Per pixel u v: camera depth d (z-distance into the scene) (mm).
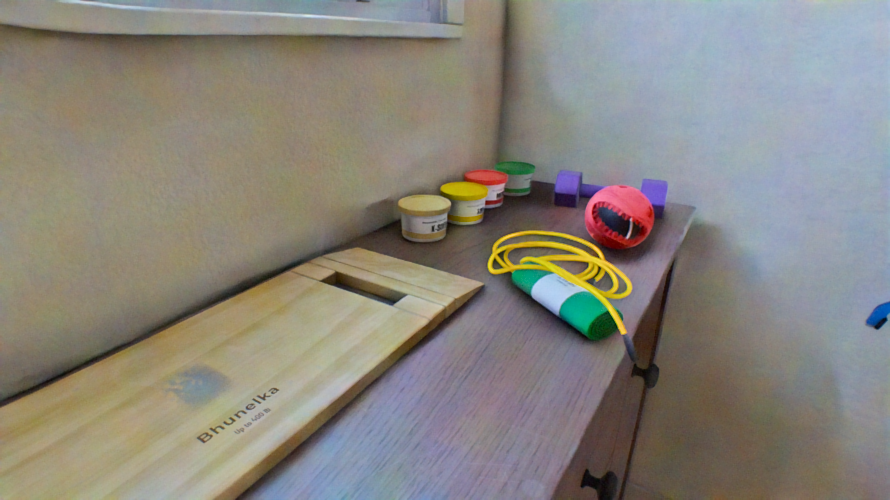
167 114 463
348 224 717
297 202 625
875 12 711
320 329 457
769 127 805
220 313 483
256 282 598
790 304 866
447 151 910
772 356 908
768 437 957
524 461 337
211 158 513
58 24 354
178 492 289
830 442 903
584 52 934
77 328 435
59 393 370
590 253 673
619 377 557
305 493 310
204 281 537
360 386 397
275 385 383
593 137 973
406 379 417
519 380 417
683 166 898
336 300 509
